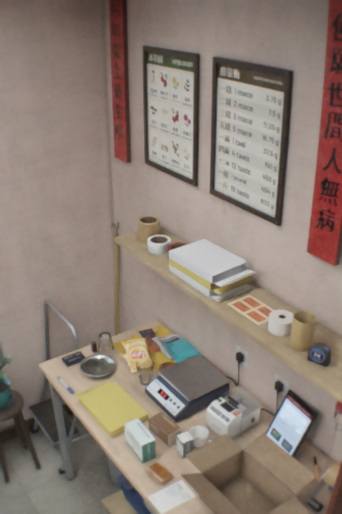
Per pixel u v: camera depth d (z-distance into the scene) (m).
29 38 2.440
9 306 2.953
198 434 2.212
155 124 2.496
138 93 2.553
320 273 1.907
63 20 2.498
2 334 2.993
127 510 2.661
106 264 3.231
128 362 2.586
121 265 3.207
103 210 3.073
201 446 2.162
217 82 2.061
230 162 2.136
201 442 2.141
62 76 2.617
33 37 2.449
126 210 2.970
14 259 2.862
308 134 1.774
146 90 2.469
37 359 3.202
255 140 1.984
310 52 1.660
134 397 2.449
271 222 2.022
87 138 2.837
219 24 1.963
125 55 2.524
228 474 1.998
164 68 2.316
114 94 2.689
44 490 2.954
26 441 2.988
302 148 1.814
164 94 2.371
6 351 3.051
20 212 2.778
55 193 2.855
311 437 2.186
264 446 1.971
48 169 2.776
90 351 2.749
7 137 2.579
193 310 2.682
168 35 2.236
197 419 2.326
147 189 2.727
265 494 1.940
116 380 2.553
